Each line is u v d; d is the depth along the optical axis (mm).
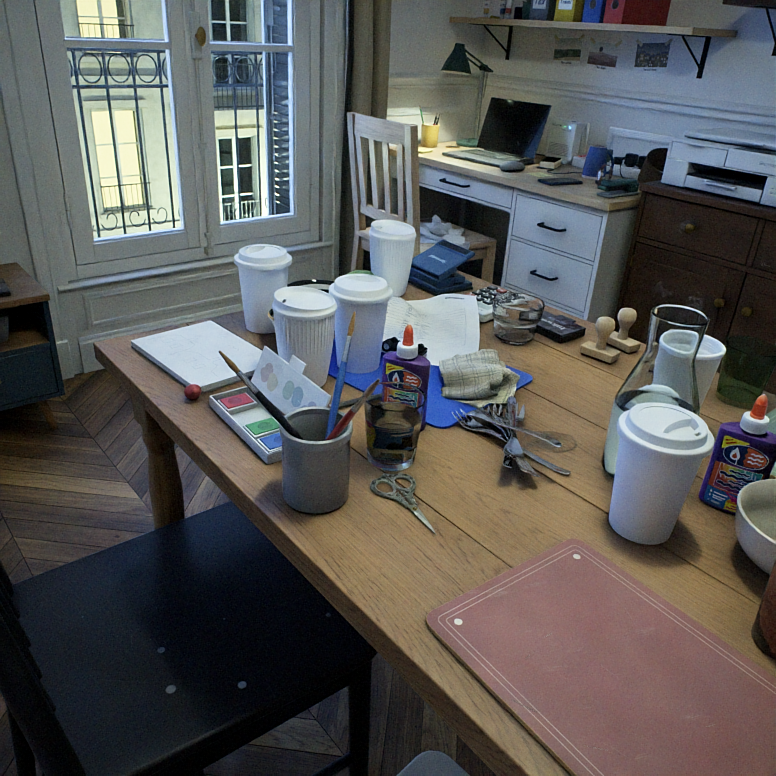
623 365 1170
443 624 638
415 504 801
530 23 2720
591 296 2480
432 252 1481
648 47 2676
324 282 1312
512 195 2641
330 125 2926
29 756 1183
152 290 2723
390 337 1215
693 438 695
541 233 2580
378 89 2854
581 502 824
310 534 748
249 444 891
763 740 549
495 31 3207
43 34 2196
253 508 797
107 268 2610
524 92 3161
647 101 2724
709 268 2257
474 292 1395
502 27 3172
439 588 686
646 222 2387
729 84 2486
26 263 2397
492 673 593
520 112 2954
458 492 829
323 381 1039
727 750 539
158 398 993
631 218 2444
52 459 2151
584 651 619
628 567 727
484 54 3289
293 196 3001
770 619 620
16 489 2010
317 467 747
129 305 2689
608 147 2902
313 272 3171
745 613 677
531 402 1038
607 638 633
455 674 596
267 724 940
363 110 2844
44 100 2267
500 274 3556
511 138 2984
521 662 605
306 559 722
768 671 616
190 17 2415
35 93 2212
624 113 2822
